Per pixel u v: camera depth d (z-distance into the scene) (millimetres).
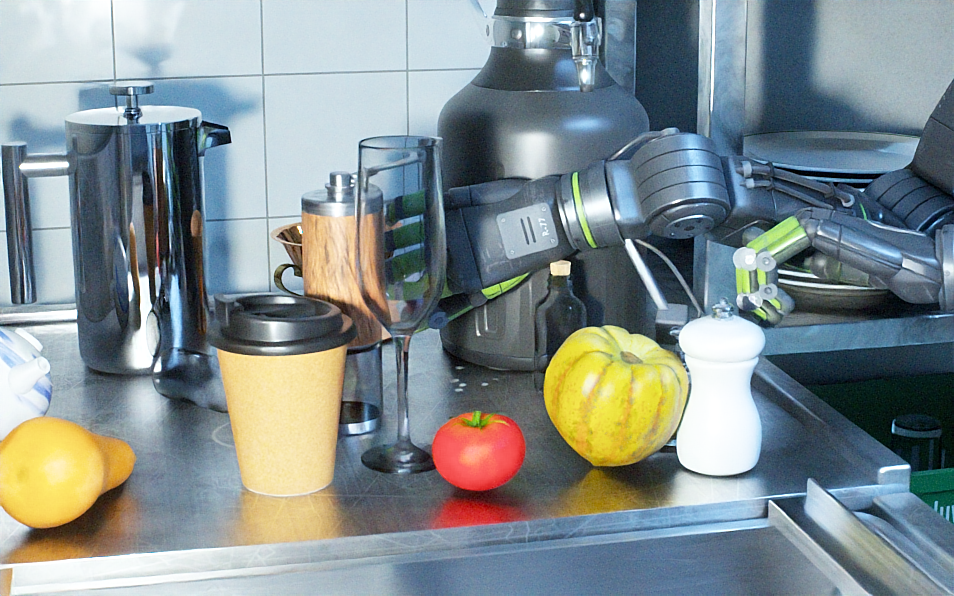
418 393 1212
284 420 986
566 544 966
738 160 1209
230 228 1680
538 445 1102
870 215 1311
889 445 1905
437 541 958
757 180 1212
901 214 1345
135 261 1219
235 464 1059
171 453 1077
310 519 968
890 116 1855
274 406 982
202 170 1258
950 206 1341
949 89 1358
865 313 1526
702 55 1418
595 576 974
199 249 1257
